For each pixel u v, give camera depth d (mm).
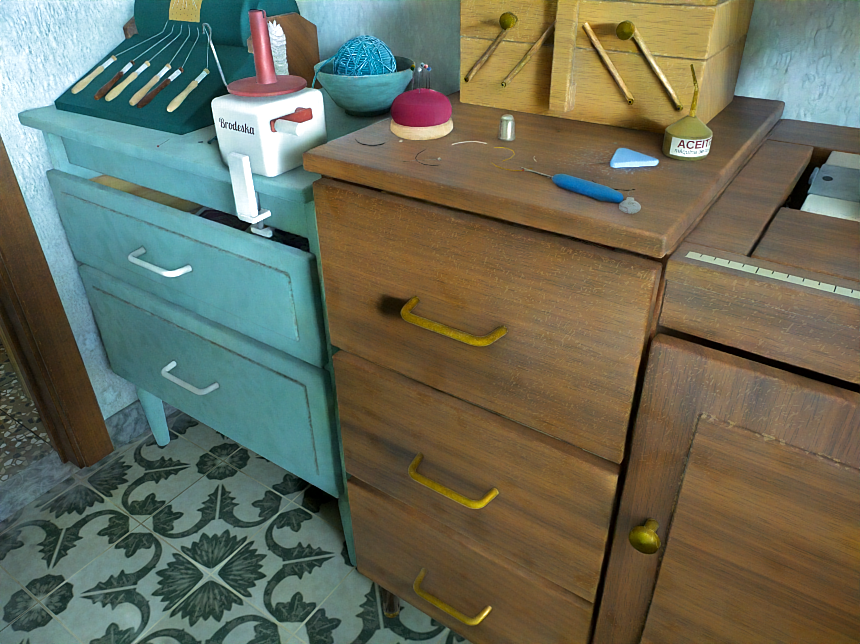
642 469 592
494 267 588
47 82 1112
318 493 1317
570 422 619
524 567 778
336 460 990
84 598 1128
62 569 1178
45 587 1148
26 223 1137
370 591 1128
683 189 562
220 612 1100
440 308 650
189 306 1022
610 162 610
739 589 586
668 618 654
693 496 569
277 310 884
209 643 1055
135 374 1248
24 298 1172
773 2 772
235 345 995
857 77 758
